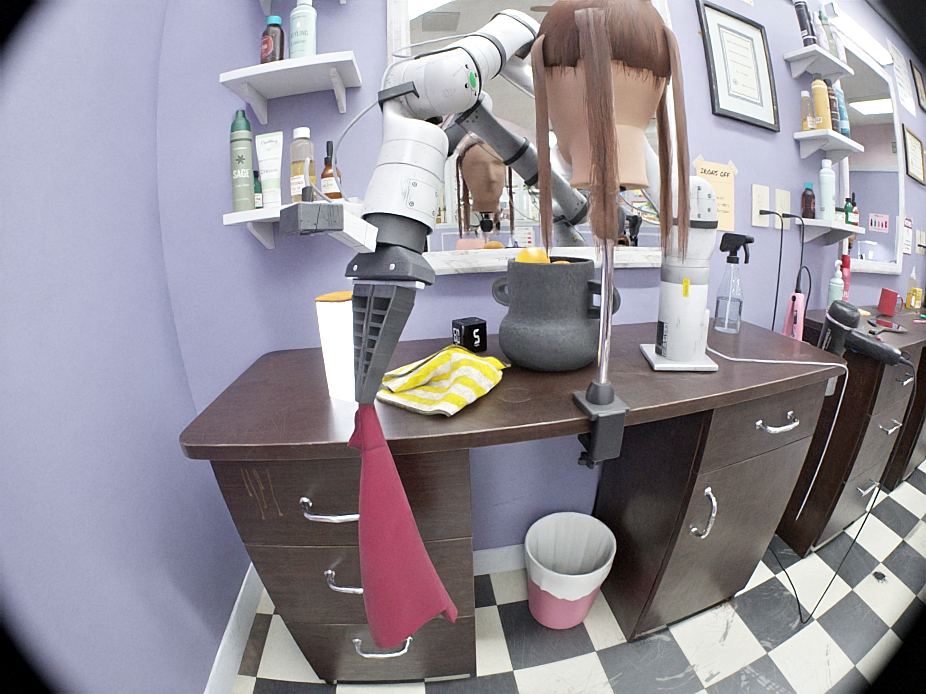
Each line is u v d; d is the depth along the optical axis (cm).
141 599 49.6
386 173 33.9
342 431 49.1
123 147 56.9
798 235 95.0
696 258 57.3
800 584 79.0
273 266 81.3
